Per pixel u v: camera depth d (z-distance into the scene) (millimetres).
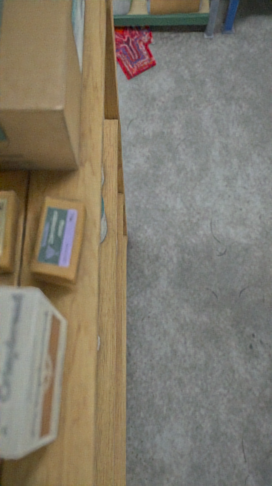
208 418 1672
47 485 426
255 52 2301
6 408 311
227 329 1791
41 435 373
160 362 1747
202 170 2056
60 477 428
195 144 2107
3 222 490
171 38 2341
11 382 317
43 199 535
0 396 314
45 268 470
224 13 2398
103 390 833
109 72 904
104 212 877
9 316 334
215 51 2307
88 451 436
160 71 2264
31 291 341
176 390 1709
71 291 494
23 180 545
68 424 445
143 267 1889
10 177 546
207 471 1609
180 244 1925
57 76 447
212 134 2126
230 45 2320
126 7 2191
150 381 1722
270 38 2333
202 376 1727
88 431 442
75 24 524
